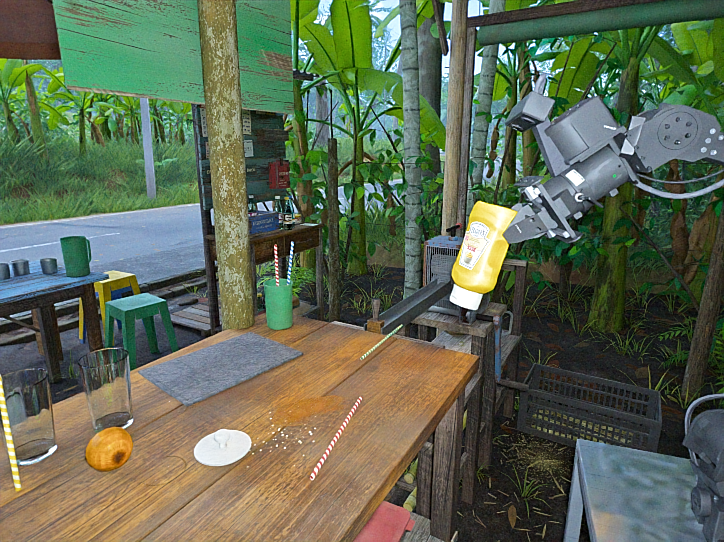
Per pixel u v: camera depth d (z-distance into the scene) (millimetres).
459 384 845
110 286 3078
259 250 2841
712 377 2658
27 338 3237
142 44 878
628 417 1921
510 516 1685
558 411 2073
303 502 554
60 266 2450
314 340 1032
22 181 10246
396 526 976
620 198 3044
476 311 1634
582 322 3370
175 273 4830
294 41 4257
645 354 2928
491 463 1977
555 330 3281
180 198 11768
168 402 776
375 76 3737
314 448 655
